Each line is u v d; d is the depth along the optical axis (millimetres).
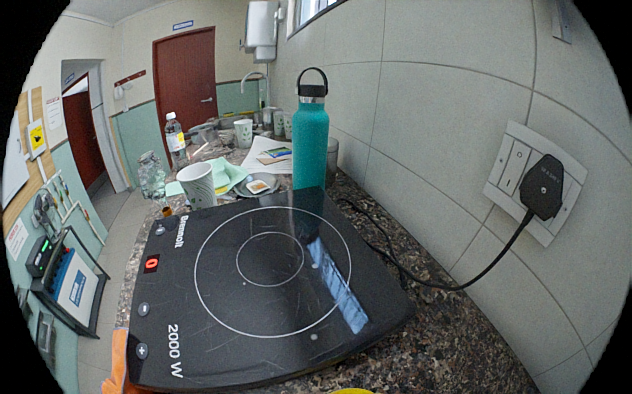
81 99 935
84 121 1206
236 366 113
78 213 687
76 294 349
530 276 125
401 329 201
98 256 903
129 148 1672
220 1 1191
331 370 160
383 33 270
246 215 287
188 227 251
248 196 414
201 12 1181
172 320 132
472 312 202
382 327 156
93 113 1010
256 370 114
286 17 732
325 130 329
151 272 171
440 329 192
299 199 331
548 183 77
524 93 101
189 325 134
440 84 215
